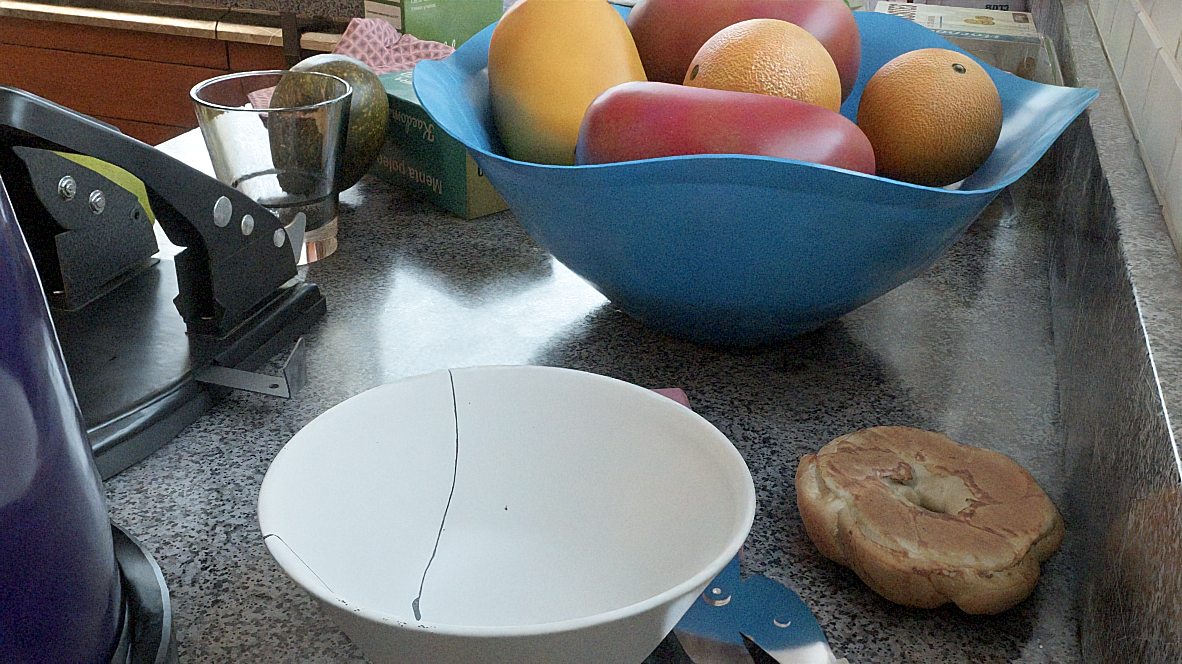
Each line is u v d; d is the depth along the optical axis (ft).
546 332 1.873
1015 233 2.347
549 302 1.977
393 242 2.201
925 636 1.238
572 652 0.940
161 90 5.233
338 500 1.160
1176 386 1.074
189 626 1.217
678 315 1.717
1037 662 1.207
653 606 0.928
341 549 1.134
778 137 1.477
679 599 0.950
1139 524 1.049
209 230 1.608
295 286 1.865
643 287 1.641
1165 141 1.590
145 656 1.084
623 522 1.240
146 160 1.456
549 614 1.203
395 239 2.215
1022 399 1.719
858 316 1.965
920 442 1.421
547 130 1.785
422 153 2.369
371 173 2.545
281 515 1.053
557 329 1.884
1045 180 2.511
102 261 1.802
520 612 1.207
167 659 1.083
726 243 1.502
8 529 0.876
